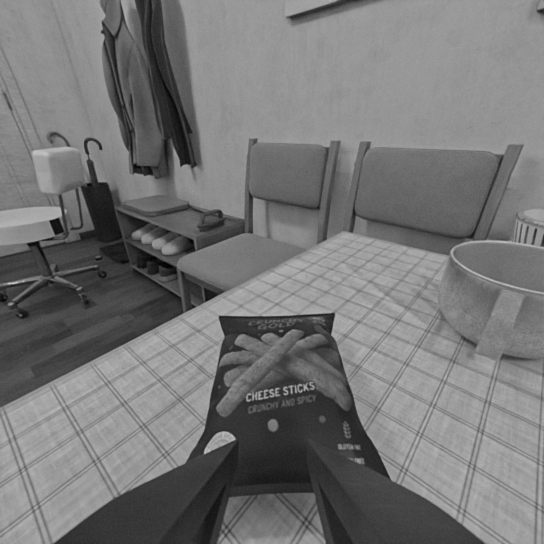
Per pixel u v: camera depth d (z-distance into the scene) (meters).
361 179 0.958
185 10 1.302
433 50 0.793
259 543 0.133
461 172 0.763
